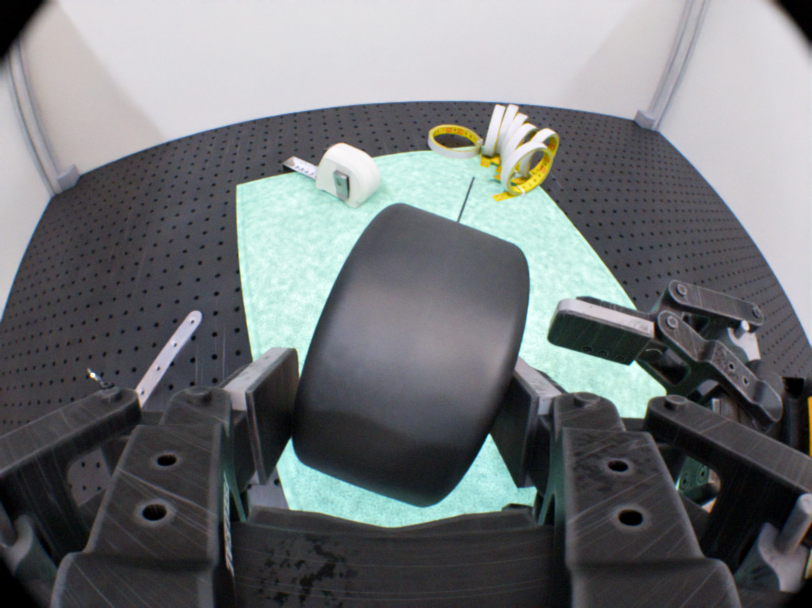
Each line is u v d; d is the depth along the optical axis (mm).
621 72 626
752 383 89
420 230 89
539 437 67
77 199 449
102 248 389
